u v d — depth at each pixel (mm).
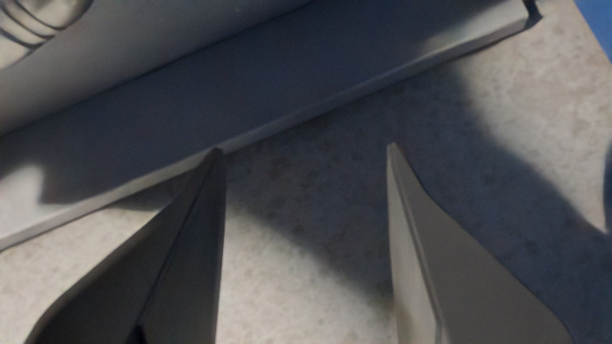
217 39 361
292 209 350
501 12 340
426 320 118
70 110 365
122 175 349
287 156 359
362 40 348
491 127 345
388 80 347
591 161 331
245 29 362
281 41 356
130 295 119
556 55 350
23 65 320
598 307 311
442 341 108
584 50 348
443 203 337
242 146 356
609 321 309
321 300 334
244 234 350
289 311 335
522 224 328
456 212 335
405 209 140
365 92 351
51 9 229
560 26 354
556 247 322
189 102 355
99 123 360
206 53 361
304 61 350
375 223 340
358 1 355
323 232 343
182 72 361
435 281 117
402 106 356
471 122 347
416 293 128
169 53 356
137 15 317
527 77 349
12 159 362
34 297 360
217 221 164
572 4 357
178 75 360
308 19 357
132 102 360
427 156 346
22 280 364
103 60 340
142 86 362
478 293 114
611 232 320
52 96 353
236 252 348
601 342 307
